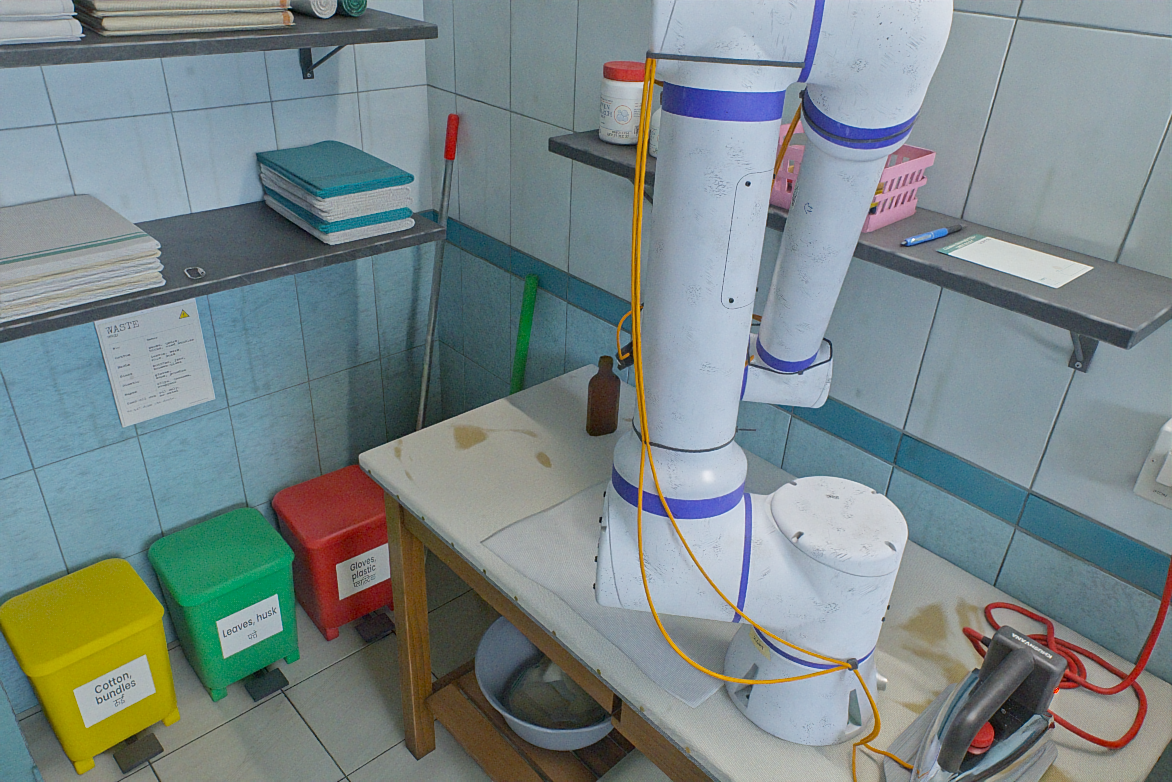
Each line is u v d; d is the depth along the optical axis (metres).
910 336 1.334
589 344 1.924
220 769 1.922
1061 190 1.113
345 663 2.191
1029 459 1.255
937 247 1.108
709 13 0.765
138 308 1.464
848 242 1.000
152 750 1.908
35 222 1.518
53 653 1.729
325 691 2.114
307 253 1.659
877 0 0.746
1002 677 1.004
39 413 1.785
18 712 2.023
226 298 1.953
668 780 1.698
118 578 1.915
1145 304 0.975
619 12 1.562
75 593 1.871
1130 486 1.164
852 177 0.909
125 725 1.905
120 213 1.735
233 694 2.096
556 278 1.937
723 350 0.909
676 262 0.873
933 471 1.378
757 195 0.846
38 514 1.867
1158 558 1.167
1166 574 1.166
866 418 1.440
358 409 2.326
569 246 1.870
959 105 1.173
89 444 1.879
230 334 1.994
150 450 1.978
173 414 1.980
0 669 1.952
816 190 0.941
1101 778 1.065
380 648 2.238
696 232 0.851
